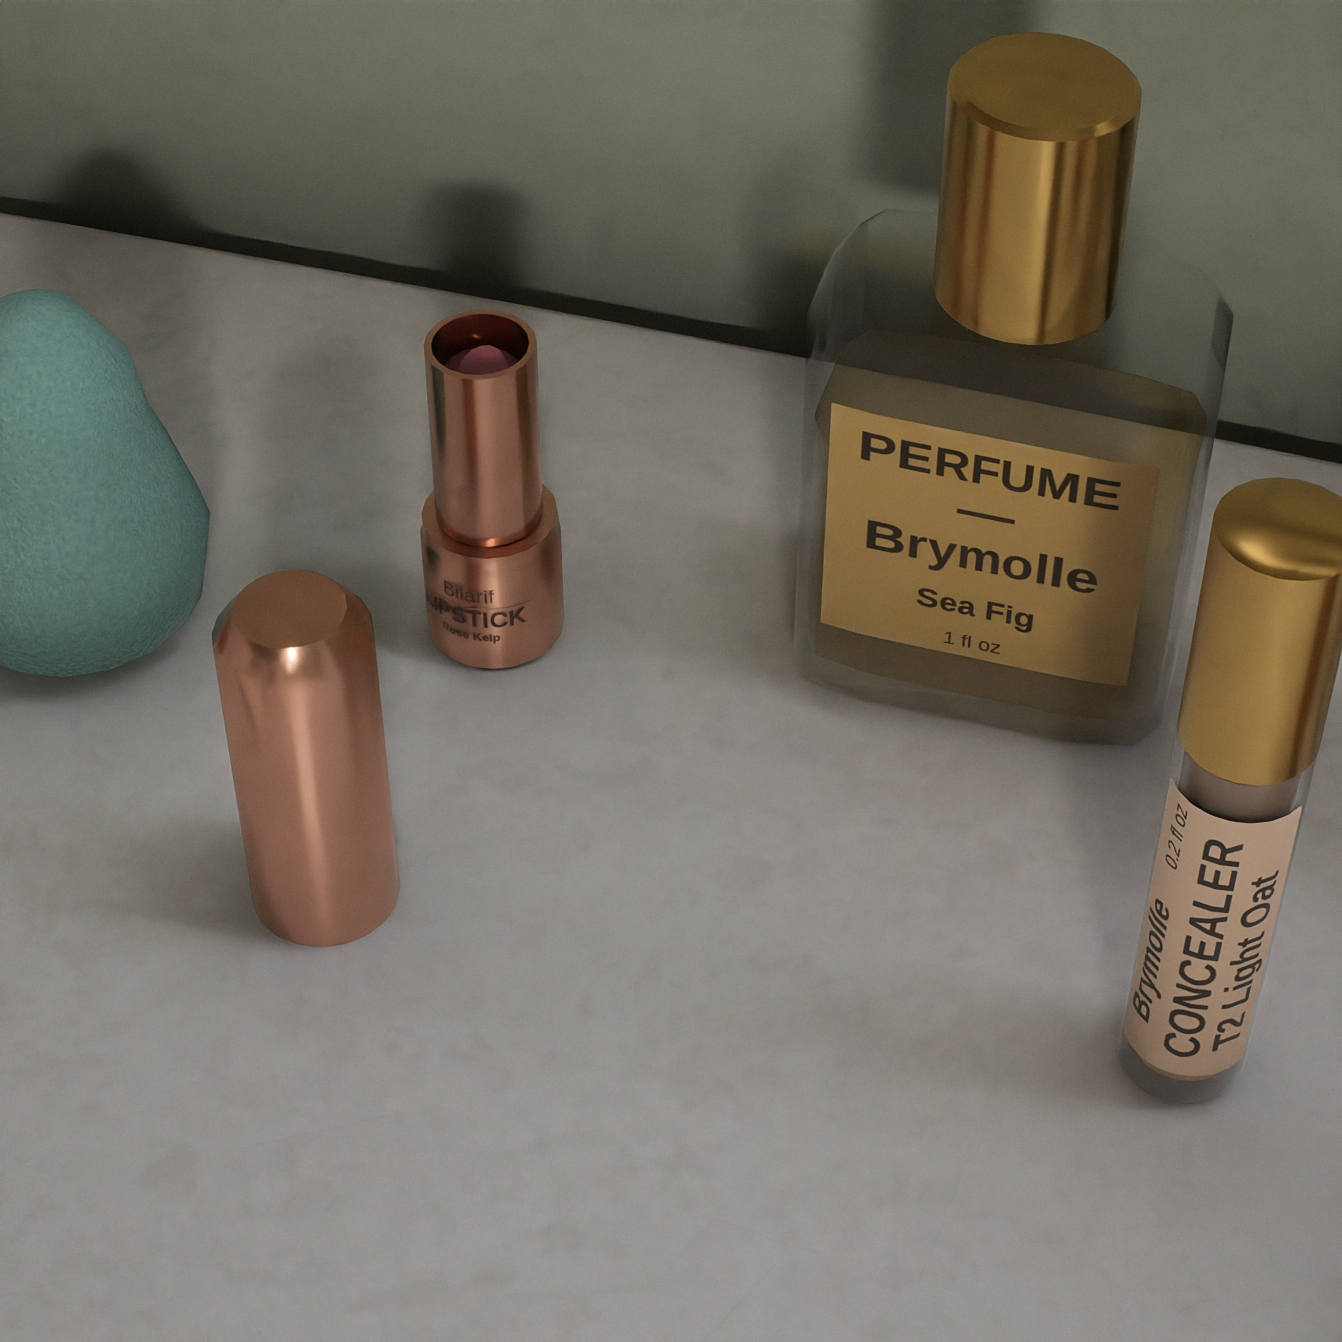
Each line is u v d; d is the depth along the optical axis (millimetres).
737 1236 348
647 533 436
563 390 460
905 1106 361
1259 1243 346
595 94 458
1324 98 419
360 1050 368
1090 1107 361
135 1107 361
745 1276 344
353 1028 370
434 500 409
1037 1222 349
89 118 492
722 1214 350
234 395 460
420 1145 357
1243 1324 338
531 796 399
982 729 408
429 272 494
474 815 396
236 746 358
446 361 393
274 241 500
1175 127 430
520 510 399
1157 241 446
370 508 441
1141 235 446
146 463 398
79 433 386
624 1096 363
